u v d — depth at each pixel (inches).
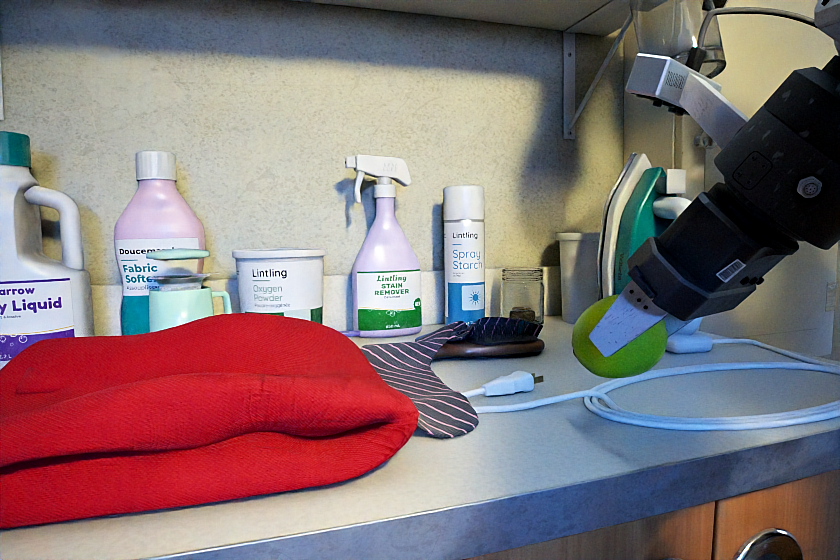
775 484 14.77
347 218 33.45
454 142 35.15
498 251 36.83
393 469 13.66
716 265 12.42
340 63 32.45
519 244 37.28
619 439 15.29
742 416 16.25
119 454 11.66
